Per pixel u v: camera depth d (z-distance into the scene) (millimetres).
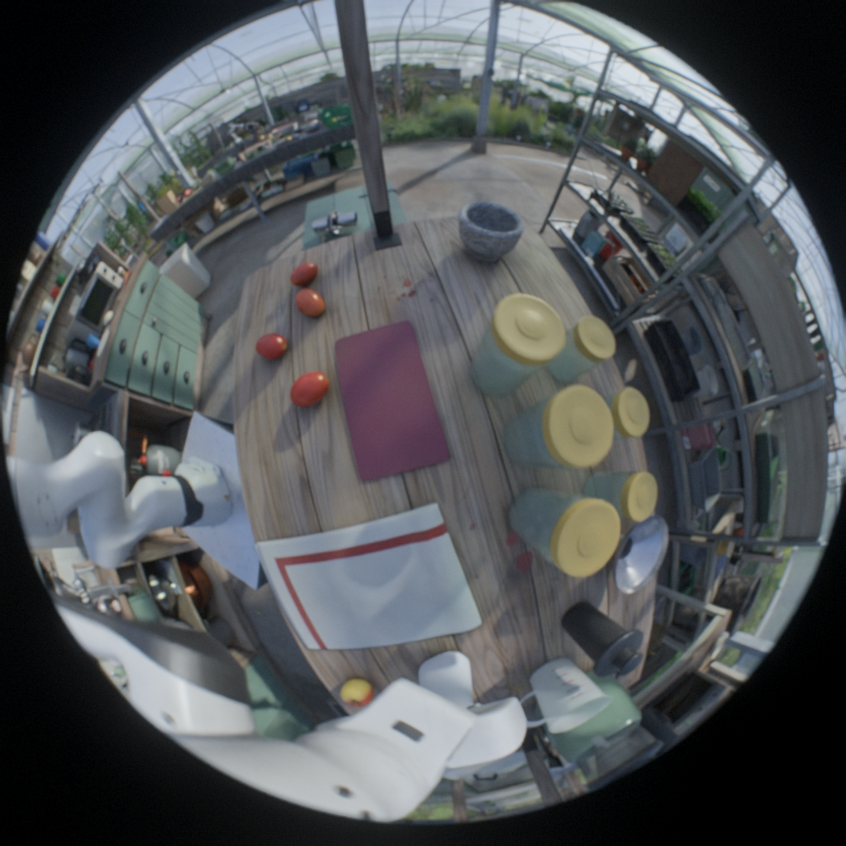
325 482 338
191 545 796
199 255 1746
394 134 2173
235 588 957
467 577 301
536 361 226
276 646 848
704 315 584
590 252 1351
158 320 850
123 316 542
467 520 324
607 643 150
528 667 239
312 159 1503
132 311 610
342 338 391
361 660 251
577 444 202
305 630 261
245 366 387
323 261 446
